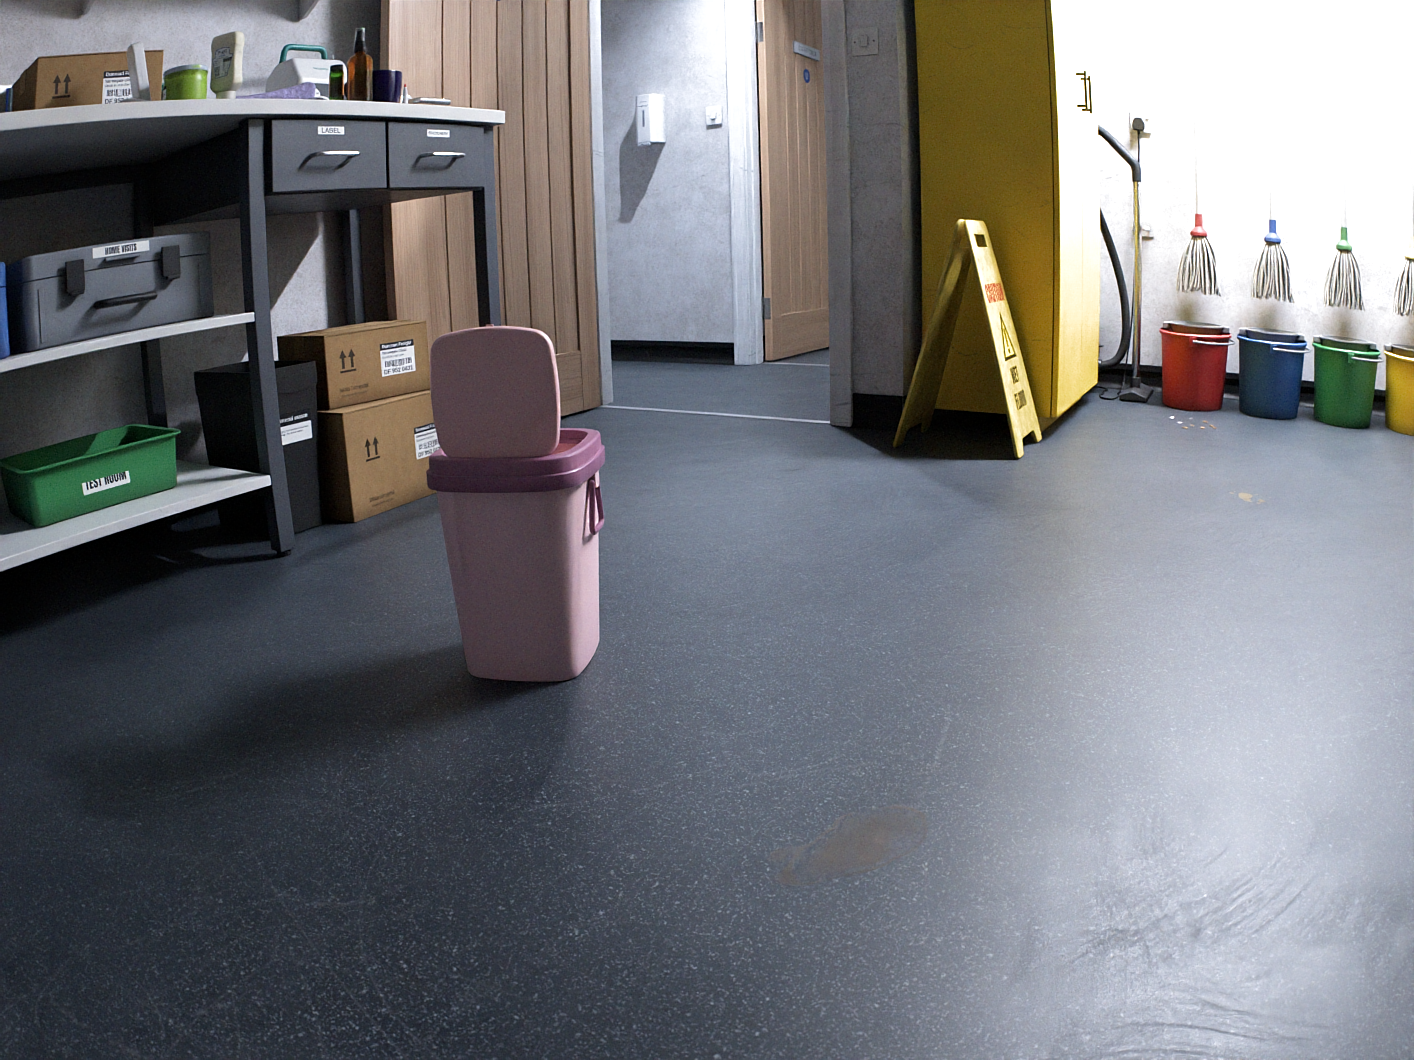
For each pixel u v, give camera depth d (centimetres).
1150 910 75.6
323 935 75.4
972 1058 61.6
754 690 124.4
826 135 276.7
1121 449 257.4
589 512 127.4
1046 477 228.6
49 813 87.6
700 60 422.9
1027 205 259.9
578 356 328.6
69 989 60.9
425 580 168.8
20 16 150.8
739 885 84.7
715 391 372.7
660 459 258.8
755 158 428.8
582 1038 65.5
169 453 167.9
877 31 260.6
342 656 136.1
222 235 219.1
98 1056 54.3
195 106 146.2
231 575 172.5
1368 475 222.8
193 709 117.3
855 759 106.3
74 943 67.2
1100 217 341.7
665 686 126.2
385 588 164.9
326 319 253.7
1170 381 321.0
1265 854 80.4
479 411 119.6
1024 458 248.9
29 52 155.9
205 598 159.9
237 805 95.2
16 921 67.7
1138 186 323.8
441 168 205.5
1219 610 141.8
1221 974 65.5
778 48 431.4
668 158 444.1
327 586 166.2
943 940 75.4
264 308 171.9
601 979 72.3
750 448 269.0
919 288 290.8
